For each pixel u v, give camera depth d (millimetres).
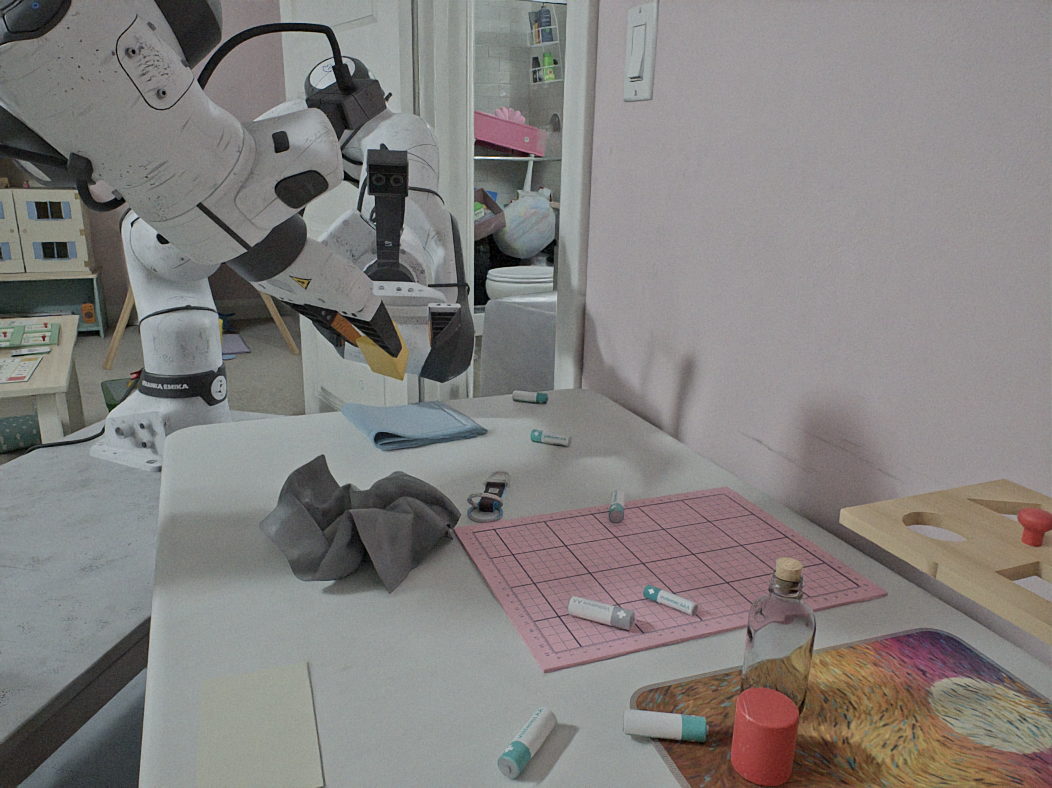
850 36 701
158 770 449
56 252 4535
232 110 4718
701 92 907
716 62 877
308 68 2410
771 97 801
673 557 688
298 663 540
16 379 1968
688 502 797
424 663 545
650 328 1056
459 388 2229
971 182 606
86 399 3428
